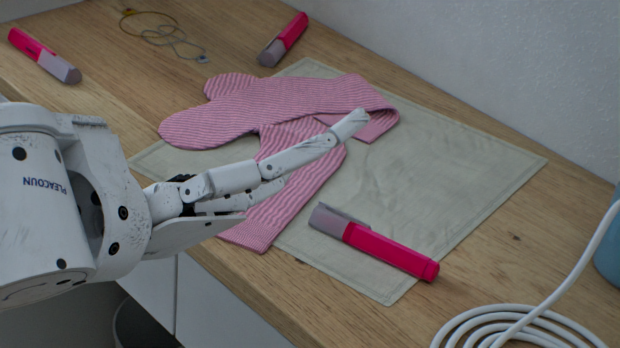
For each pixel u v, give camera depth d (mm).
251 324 841
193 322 925
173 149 966
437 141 1005
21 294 520
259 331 835
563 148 997
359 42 1174
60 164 521
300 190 916
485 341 766
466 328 778
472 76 1056
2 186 490
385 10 1121
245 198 638
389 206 911
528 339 774
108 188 543
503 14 994
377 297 809
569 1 929
